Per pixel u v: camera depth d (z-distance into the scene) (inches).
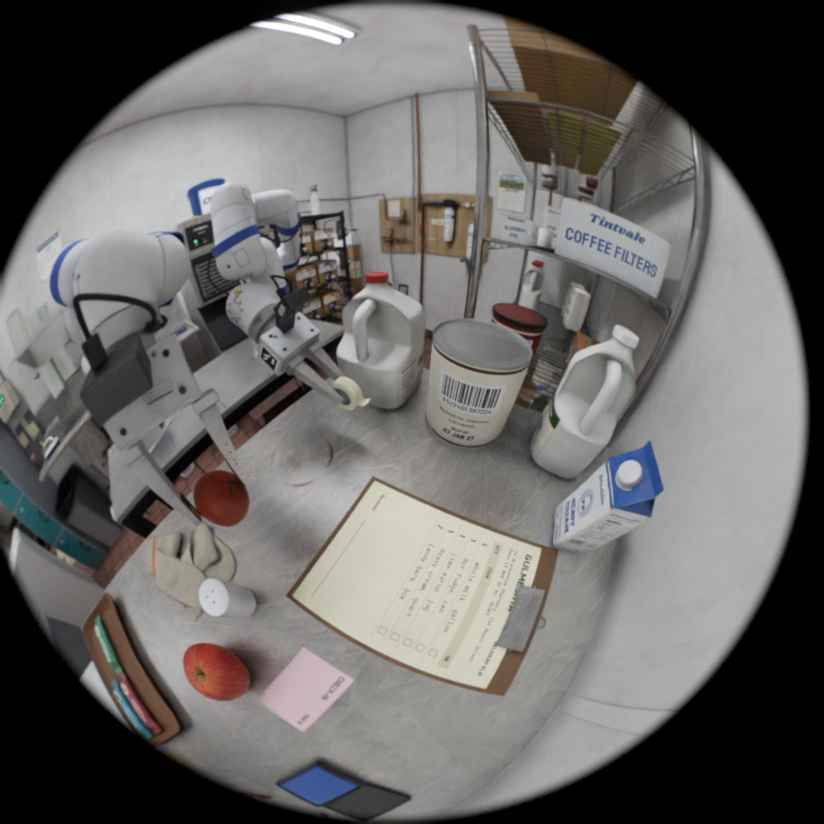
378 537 11.72
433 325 95.54
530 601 8.17
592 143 5.56
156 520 39.65
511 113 6.41
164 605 6.61
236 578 9.38
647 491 5.45
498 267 64.92
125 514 9.85
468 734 3.11
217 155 26.10
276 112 25.79
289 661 6.43
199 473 52.38
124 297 2.30
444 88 22.34
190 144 16.73
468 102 25.37
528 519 11.93
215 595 6.54
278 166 43.45
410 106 33.04
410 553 11.03
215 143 22.31
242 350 25.86
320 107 31.78
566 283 41.76
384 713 4.60
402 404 19.32
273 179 45.78
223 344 43.07
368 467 15.15
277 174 45.43
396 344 16.56
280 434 17.23
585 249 11.20
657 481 5.15
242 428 64.87
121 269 2.72
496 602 8.67
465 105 26.79
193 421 17.02
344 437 16.98
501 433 16.84
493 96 4.94
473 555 10.70
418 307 16.04
